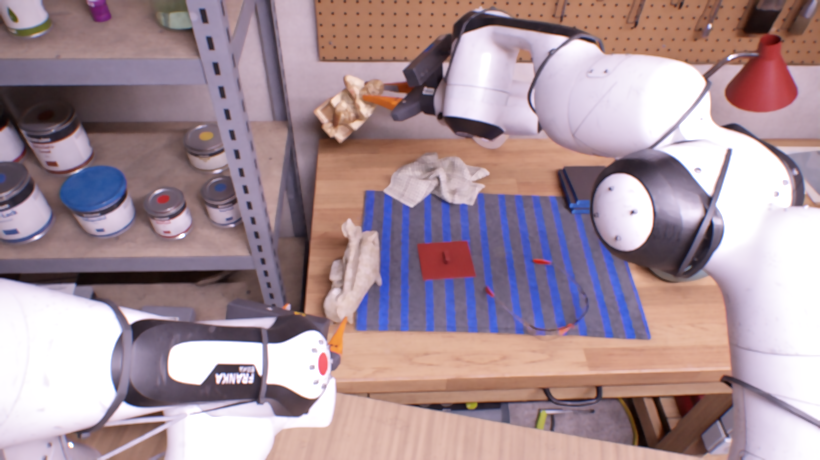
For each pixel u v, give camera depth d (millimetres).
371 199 1255
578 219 1237
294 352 522
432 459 849
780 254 431
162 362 392
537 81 658
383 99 1008
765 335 439
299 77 1288
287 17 1179
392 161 1349
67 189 1043
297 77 1287
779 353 432
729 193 470
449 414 897
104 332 376
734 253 460
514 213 1242
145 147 1265
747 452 460
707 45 1247
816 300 416
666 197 459
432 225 1210
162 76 775
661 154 483
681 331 1059
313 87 1309
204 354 427
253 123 1334
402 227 1203
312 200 1583
